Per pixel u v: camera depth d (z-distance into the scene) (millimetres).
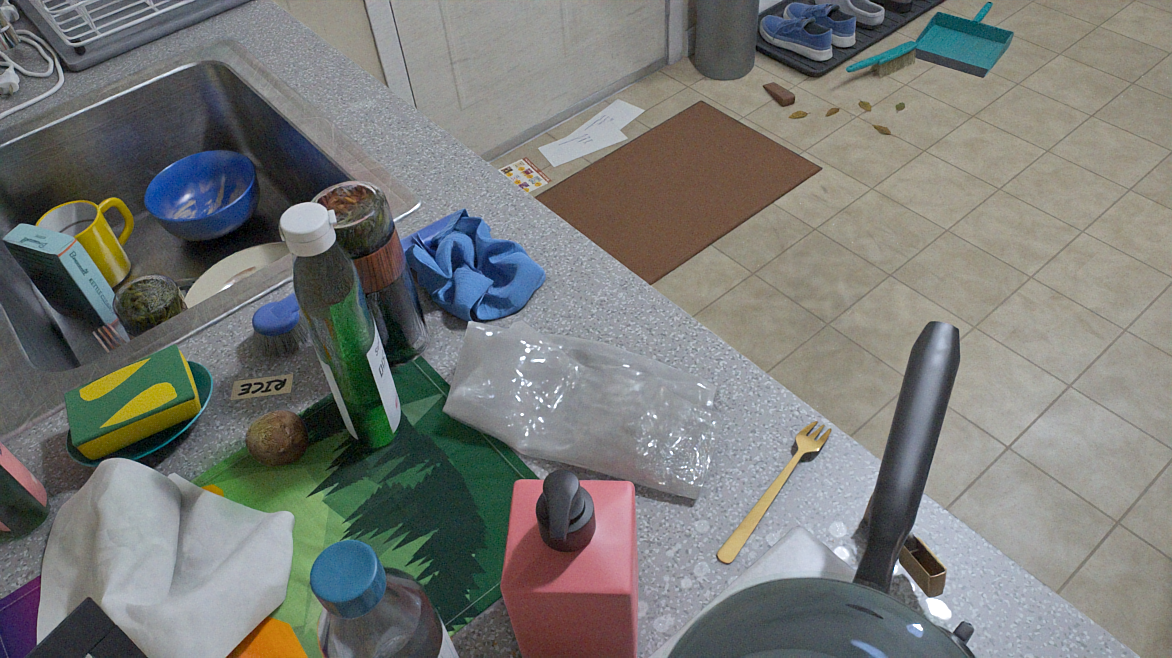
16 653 628
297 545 672
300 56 1168
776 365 1907
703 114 2537
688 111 2552
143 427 718
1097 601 1505
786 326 1979
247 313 848
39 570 675
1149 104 2428
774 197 2269
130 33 1241
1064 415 1765
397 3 1998
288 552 650
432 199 944
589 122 2562
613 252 2175
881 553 449
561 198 2330
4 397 795
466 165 980
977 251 2093
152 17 1225
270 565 630
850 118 2483
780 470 686
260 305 854
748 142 2433
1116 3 2794
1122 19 2729
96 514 644
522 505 537
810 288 2053
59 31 1183
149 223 1224
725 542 647
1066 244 2087
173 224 1122
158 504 655
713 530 656
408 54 2094
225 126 1242
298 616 632
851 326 1965
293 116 1068
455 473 705
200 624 576
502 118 2410
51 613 645
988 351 1889
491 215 919
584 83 2543
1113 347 1870
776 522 657
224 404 773
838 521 653
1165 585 1514
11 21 1302
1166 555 1551
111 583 589
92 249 1089
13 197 1115
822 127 2464
